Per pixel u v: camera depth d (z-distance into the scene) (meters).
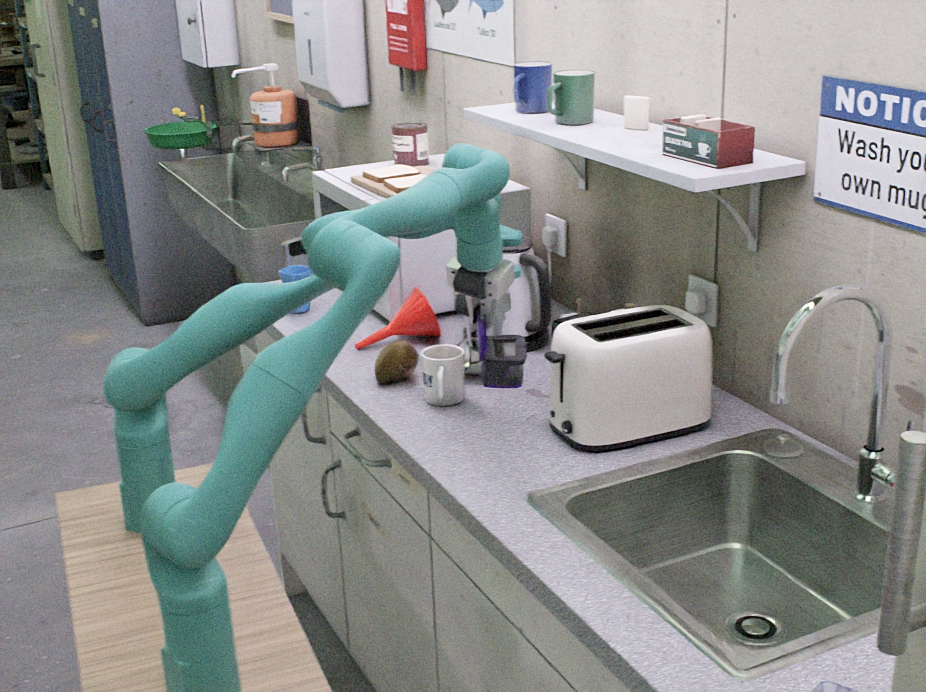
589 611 1.528
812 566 1.847
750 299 2.071
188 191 4.153
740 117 1.999
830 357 1.913
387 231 1.663
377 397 2.213
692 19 2.064
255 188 4.437
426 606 2.174
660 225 2.277
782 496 1.892
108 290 5.889
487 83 2.816
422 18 3.047
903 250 1.724
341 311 1.534
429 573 2.125
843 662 1.407
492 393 2.212
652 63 2.197
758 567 1.923
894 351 1.780
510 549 1.681
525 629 1.784
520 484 1.866
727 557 1.956
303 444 2.735
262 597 1.876
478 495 1.836
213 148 4.922
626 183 2.356
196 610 1.534
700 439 1.996
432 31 3.030
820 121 1.823
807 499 1.838
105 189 5.596
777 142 1.927
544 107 2.357
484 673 1.974
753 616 1.793
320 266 1.566
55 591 3.282
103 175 5.569
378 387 2.259
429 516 2.071
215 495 1.490
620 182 2.375
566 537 1.707
